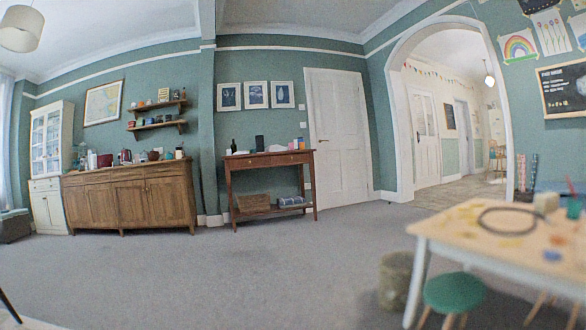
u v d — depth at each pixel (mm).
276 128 3135
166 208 2249
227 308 1040
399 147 3117
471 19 1361
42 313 393
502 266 357
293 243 2091
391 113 3166
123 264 1387
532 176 1034
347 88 3462
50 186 1611
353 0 2326
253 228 2658
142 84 2513
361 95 3512
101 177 1950
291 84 3167
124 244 1865
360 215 2821
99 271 1141
